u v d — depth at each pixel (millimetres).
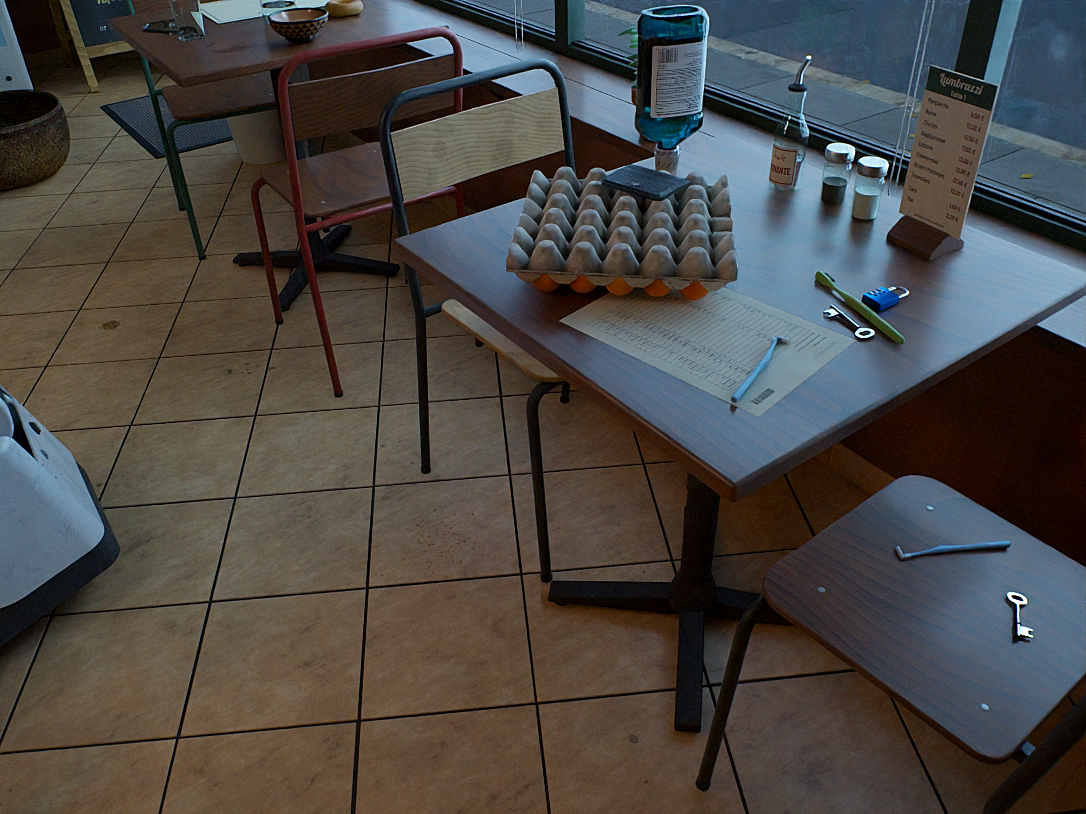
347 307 2692
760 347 1107
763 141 1973
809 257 1291
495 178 2843
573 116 2124
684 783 1457
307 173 2337
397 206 1683
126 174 3566
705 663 1644
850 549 1235
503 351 1647
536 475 1665
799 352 1096
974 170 1207
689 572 1643
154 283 2840
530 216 1304
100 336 2594
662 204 1273
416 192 1706
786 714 1555
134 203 3338
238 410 2293
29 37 4723
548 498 2007
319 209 2157
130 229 3160
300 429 2225
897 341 1103
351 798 1450
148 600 1792
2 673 1655
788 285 1228
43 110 3686
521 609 1755
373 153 2437
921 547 1235
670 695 1592
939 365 1069
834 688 1594
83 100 4334
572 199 1337
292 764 1499
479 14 2812
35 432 1802
